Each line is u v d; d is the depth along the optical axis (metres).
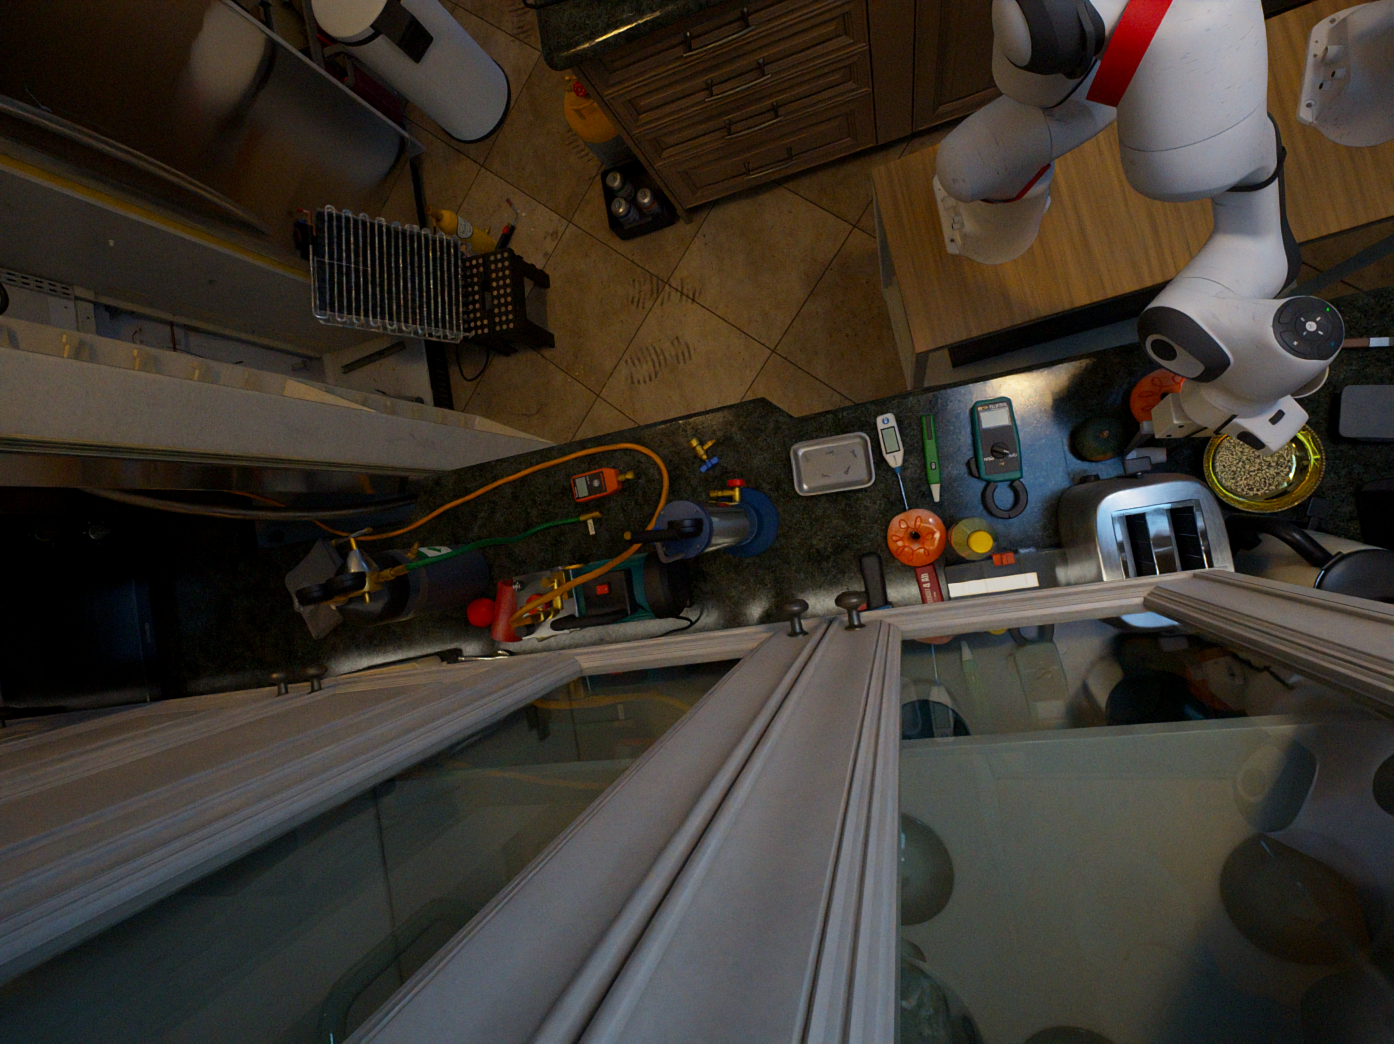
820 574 1.203
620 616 1.088
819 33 1.463
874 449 1.173
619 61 1.443
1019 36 0.591
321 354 2.540
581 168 2.358
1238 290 0.727
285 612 1.598
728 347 2.194
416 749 0.510
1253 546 0.950
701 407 2.223
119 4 1.524
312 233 1.905
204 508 1.102
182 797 0.457
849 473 1.178
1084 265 1.171
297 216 1.907
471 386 2.504
